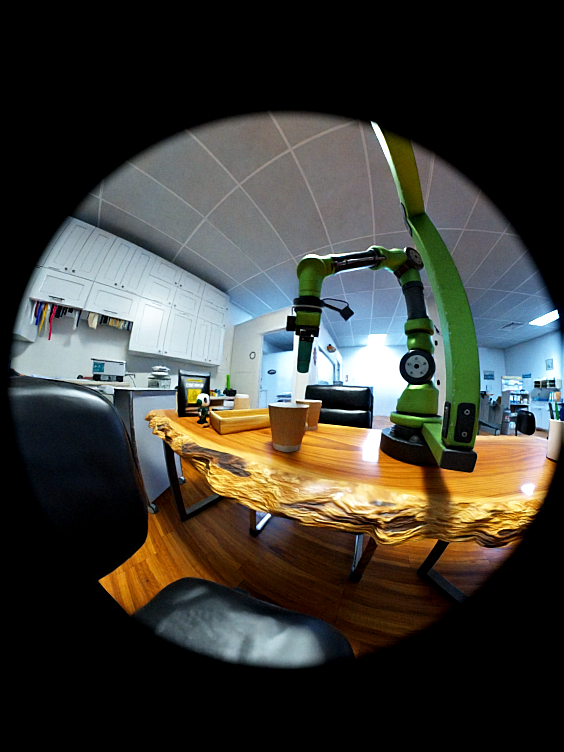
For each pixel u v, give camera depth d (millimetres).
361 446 335
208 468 235
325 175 532
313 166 462
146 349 1343
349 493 169
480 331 2066
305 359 290
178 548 399
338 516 144
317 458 277
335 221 1027
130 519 115
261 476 218
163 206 618
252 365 2749
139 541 113
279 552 500
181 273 1538
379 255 217
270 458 271
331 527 141
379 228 973
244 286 2374
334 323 3818
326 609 207
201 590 120
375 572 328
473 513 67
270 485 203
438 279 95
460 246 685
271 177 579
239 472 226
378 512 127
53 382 66
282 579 351
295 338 2257
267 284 2340
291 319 278
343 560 431
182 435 342
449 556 242
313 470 229
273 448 323
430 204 458
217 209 853
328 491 178
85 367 856
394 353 4771
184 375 533
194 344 1965
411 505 119
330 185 623
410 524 104
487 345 2509
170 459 588
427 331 235
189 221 911
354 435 432
